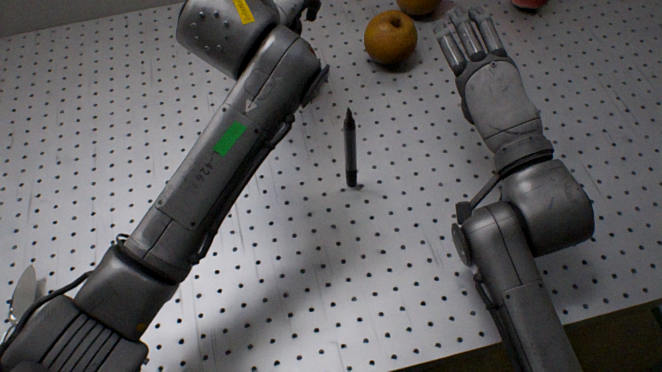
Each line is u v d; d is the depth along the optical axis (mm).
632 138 771
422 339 620
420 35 914
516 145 607
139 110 845
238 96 509
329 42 914
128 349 473
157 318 648
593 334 1333
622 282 648
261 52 507
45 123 838
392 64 877
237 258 690
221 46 505
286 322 639
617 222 694
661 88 823
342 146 786
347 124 646
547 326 547
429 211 717
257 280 671
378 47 830
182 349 625
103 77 891
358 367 605
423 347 615
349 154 687
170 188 503
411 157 769
